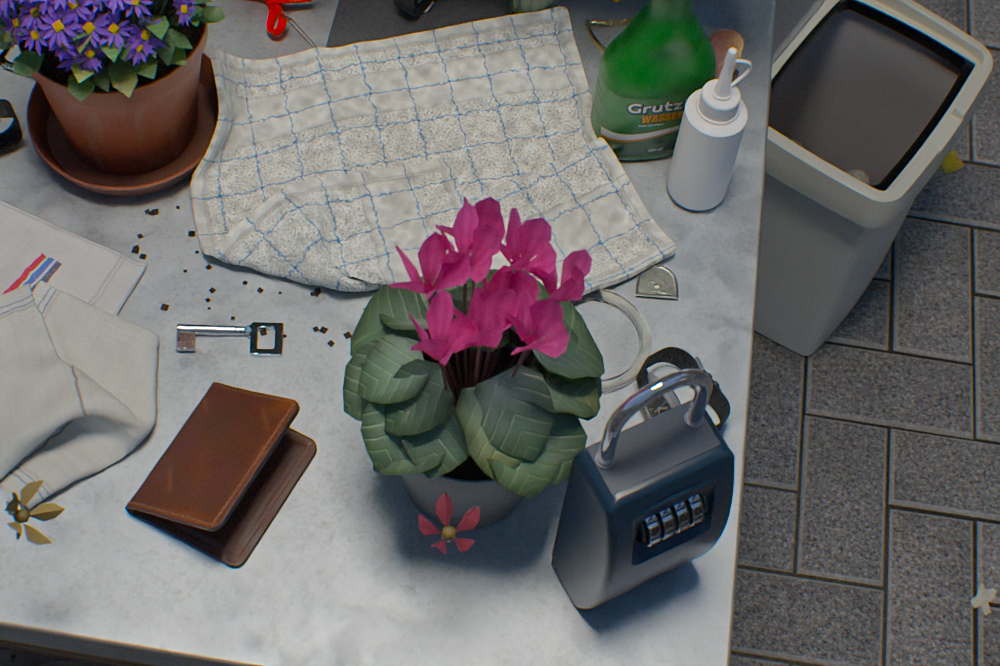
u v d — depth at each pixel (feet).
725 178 3.827
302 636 3.323
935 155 6.105
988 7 8.160
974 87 6.276
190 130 3.874
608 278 3.772
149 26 3.414
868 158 7.170
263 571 3.389
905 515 6.694
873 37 6.673
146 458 3.504
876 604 6.483
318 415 3.582
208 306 3.706
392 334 3.148
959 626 6.457
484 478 3.229
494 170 3.912
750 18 4.248
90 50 3.404
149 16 3.468
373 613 3.357
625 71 3.732
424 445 3.074
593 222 3.849
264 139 3.937
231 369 3.627
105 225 3.801
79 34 3.367
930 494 6.745
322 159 3.884
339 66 4.043
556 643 3.348
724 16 4.246
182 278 3.740
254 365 3.636
